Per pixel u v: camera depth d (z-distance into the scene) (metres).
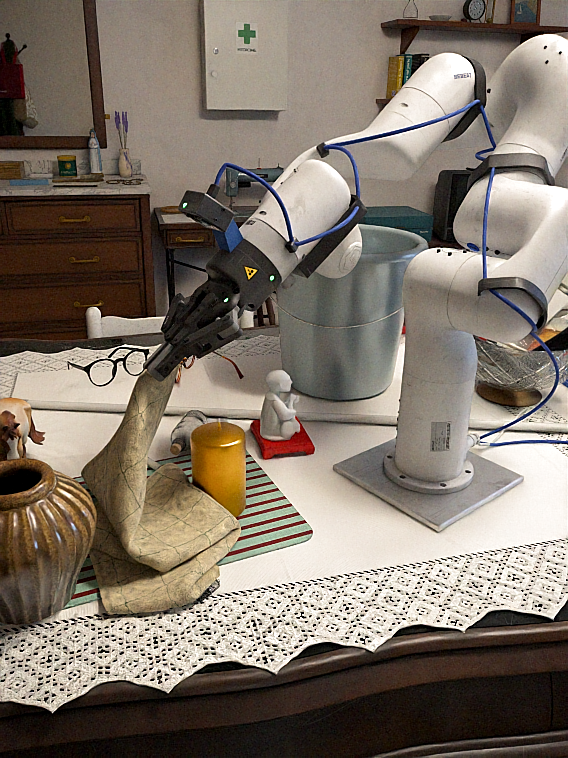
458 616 0.696
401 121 0.820
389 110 0.833
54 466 0.962
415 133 0.820
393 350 1.181
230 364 1.334
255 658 0.639
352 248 0.807
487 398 1.196
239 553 0.784
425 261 0.825
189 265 3.391
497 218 0.803
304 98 3.324
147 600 0.689
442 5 3.307
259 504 0.877
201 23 3.052
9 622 0.671
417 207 3.684
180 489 0.831
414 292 0.830
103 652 0.644
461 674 0.663
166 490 0.847
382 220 3.232
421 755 0.678
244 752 0.629
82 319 2.975
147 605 0.687
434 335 0.838
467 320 0.786
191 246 3.026
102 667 0.627
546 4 3.423
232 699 0.619
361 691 0.642
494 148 0.877
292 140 3.389
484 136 0.953
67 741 0.590
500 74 0.867
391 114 0.827
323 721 0.648
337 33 3.244
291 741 0.639
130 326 1.625
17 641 0.656
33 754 0.603
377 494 0.902
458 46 3.401
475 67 0.844
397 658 0.664
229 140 3.318
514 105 0.868
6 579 0.618
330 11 3.199
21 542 0.617
